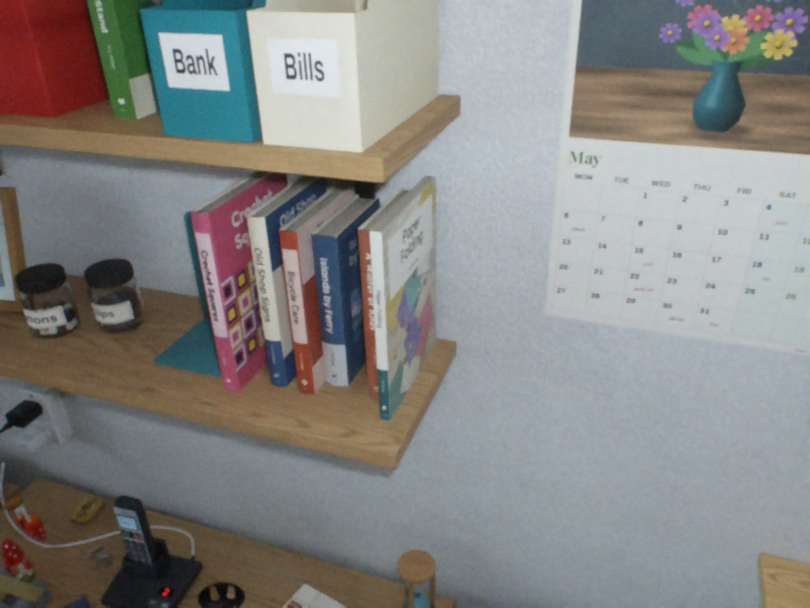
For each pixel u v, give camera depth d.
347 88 0.549
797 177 0.669
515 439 0.954
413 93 0.669
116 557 1.227
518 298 0.845
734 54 0.638
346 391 0.814
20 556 1.157
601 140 0.716
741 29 0.627
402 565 1.047
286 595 1.150
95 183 0.993
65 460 1.378
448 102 0.718
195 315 0.979
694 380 0.817
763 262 0.719
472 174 0.788
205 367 0.861
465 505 1.050
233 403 0.798
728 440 0.840
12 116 0.708
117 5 0.638
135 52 0.669
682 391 0.829
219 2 0.676
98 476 1.364
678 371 0.818
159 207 0.974
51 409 1.259
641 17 0.649
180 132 0.625
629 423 0.877
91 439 1.311
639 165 0.715
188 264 1.007
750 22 0.622
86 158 0.976
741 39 0.630
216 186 0.921
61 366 0.873
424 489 1.064
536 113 0.730
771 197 0.686
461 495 1.042
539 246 0.802
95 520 1.304
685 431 0.854
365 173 0.569
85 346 0.914
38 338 0.934
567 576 1.048
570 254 0.789
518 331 0.868
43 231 1.079
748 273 0.730
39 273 0.914
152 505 1.348
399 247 0.705
